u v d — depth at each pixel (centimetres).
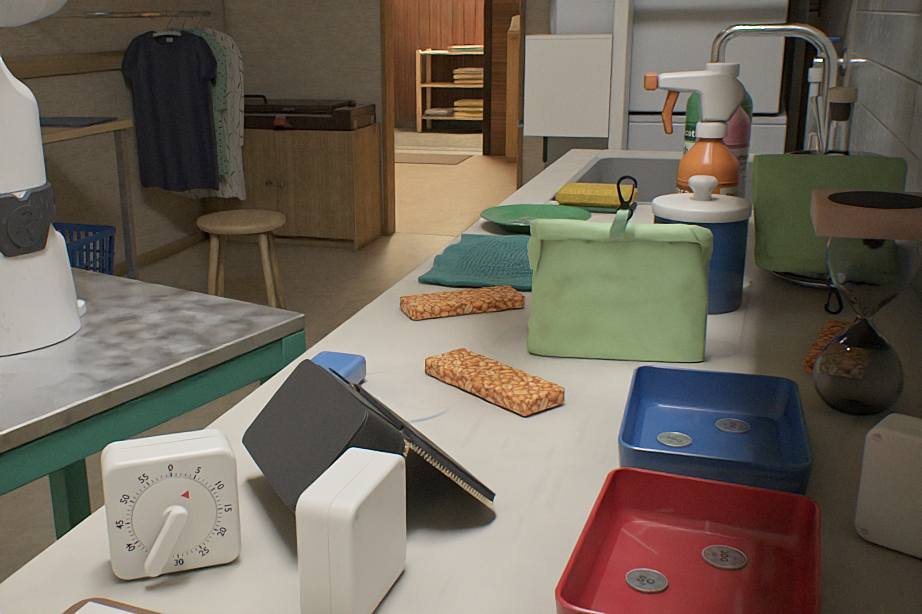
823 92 156.3
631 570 50.4
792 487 56.2
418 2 968.9
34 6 87.0
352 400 54.2
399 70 993.5
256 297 409.8
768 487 56.6
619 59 213.6
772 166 95.8
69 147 408.5
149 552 51.1
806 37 155.2
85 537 55.9
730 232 91.9
